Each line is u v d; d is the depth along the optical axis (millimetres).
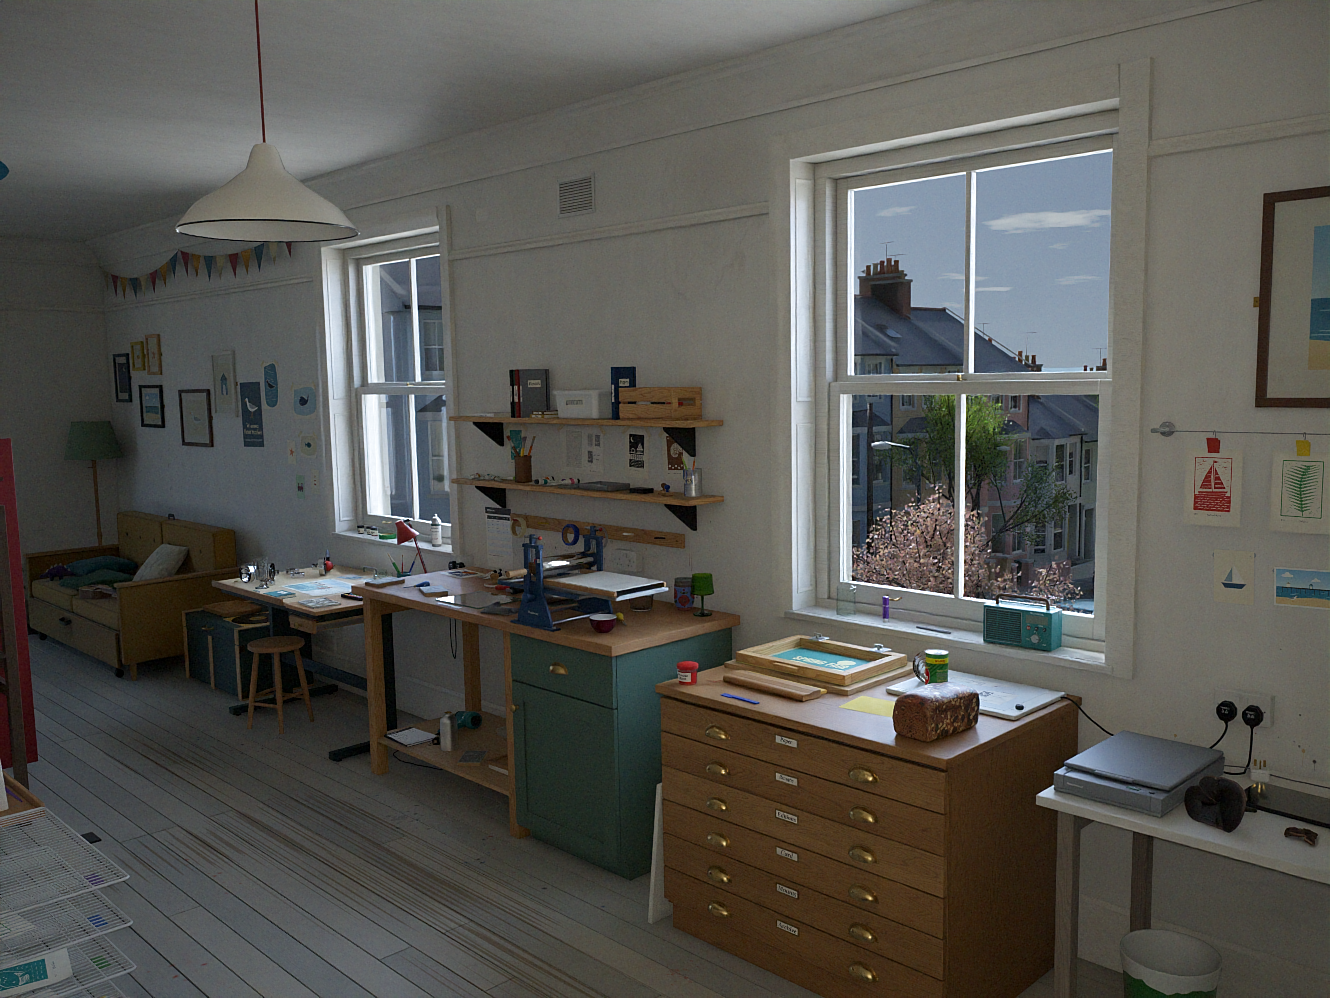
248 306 7281
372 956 3661
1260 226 3015
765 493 4331
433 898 4056
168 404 8356
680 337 4573
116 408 9117
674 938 3733
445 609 4703
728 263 4354
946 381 3888
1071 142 3547
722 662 4422
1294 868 2517
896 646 3969
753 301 4284
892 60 3710
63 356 8914
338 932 3818
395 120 4900
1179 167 3147
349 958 3644
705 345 4480
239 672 6574
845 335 4226
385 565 6375
